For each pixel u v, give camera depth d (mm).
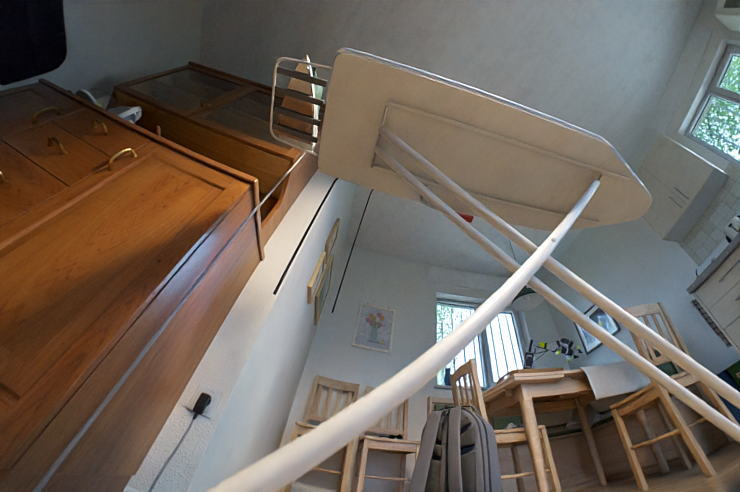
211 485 327
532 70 2368
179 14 1794
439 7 2155
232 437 465
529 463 1156
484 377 2224
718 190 1553
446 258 3360
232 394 480
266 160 1167
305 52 2295
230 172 746
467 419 611
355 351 2055
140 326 304
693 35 2085
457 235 3181
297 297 1154
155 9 1512
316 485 973
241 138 1127
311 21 2182
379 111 653
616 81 2389
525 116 658
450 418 634
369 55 614
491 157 705
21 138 380
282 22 2173
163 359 357
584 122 2574
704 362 1129
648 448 928
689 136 2084
